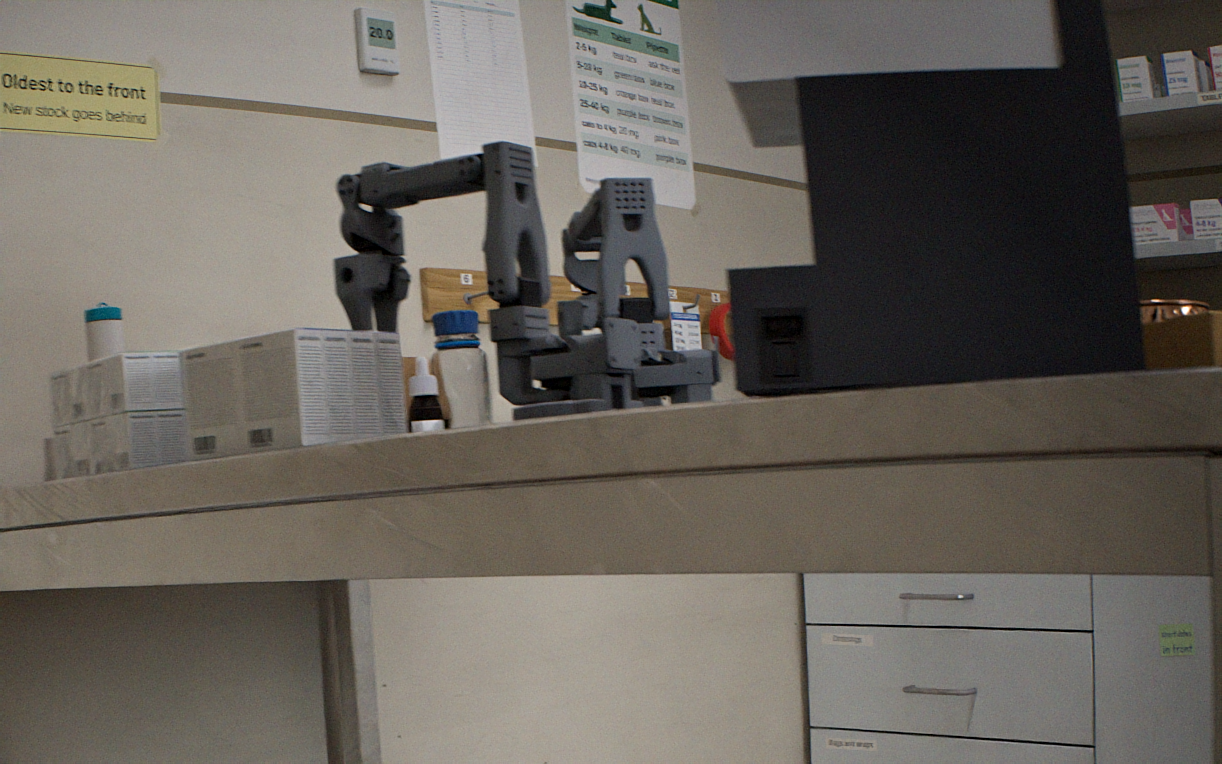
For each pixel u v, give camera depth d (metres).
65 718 2.131
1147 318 1.302
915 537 0.880
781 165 3.001
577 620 2.709
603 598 2.745
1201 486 0.743
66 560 1.567
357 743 2.340
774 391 0.979
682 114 2.812
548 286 1.453
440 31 2.447
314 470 1.226
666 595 2.845
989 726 2.795
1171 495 0.757
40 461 2.081
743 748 3.006
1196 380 0.712
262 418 1.326
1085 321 0.909
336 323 2.361
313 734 2.385
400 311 2.434
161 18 2.135
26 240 2.041
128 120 2.118
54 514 1.523
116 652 2.173
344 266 1.512
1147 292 2.894
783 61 0.939
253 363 1.323
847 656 3.008
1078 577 2.616
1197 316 1.114
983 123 0.907
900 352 0.945
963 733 2.838
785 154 3.008
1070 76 0.885
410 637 2.487
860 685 2.995
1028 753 2.741
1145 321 1.304
